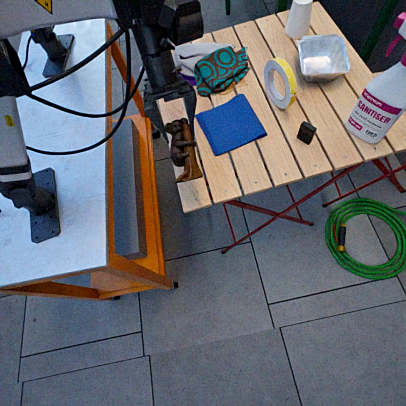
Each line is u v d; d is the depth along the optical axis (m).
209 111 0.709
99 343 1.183
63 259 0.590
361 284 1.148
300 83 0.720
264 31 0.822
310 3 0.715
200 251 1.297
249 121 0.667
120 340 1.177
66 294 0.859
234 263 1.253
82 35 0.919
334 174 1.372
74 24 0.951
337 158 0.615
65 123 0.758
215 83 0.715
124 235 1.034
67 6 0.342
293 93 0.610
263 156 0.643
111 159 0.739
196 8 0.430
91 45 0.890
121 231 1.043
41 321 1.254
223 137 0.670
